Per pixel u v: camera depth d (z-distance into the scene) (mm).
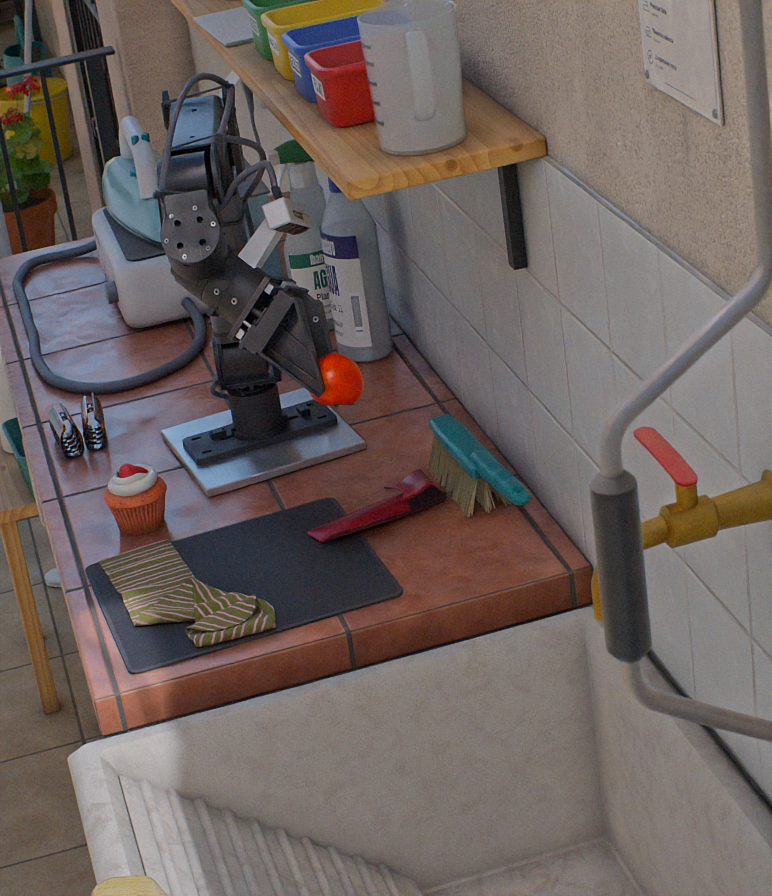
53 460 2634
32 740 3745
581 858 2190
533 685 2122
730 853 1798
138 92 4402
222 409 2702
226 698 2116
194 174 2092
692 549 1846
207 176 2110
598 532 1103
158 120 4436
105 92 4445
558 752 2160
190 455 2550
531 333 2215
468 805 2153
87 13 5303
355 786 2107
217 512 2427
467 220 2375
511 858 2193
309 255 2845
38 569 4369
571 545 2226
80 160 7193
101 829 1901
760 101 1036
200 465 2523
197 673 2098
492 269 2314
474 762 2136
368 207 2907
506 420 2408
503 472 2239
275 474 2488
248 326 2041
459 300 2501
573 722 2152
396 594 2179
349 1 2427
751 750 1808
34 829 3481
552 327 2130
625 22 1728
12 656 4041
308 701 2067
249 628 2137
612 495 1088
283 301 2028
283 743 2066
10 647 4076
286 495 2441
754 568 1699
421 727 2103
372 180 1991
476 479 2298
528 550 2230
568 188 1967
